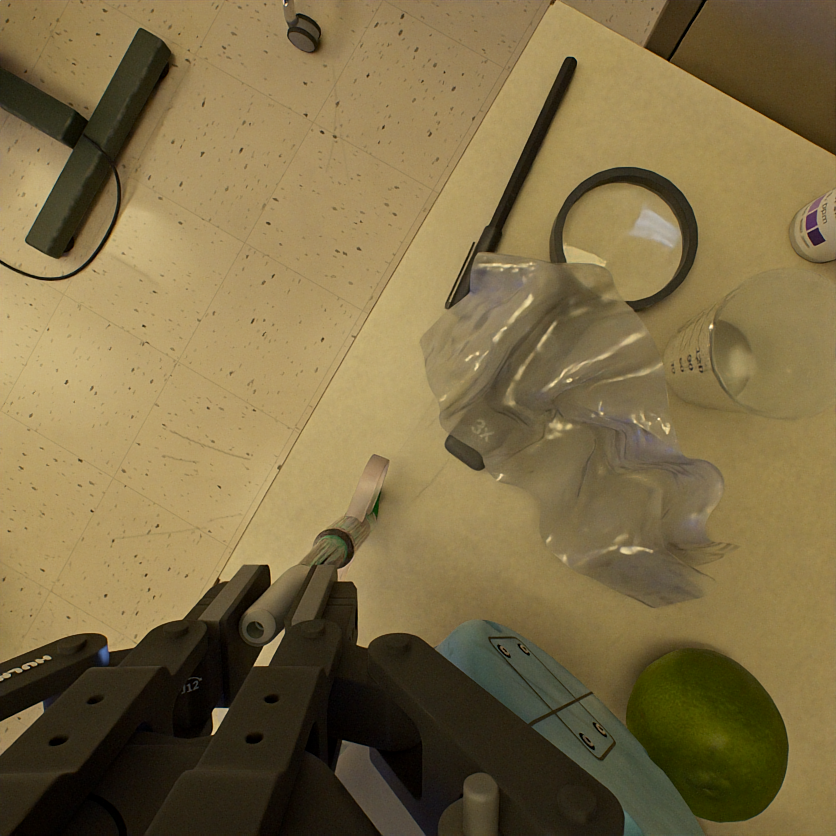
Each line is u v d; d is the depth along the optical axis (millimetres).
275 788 66
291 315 1208
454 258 301
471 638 150
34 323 1229
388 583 307
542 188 298
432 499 305
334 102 1191
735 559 300
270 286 1208
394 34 1183
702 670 255
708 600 302
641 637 303
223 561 1229
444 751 87
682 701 246
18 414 1236
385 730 107
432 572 306
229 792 64
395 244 1196
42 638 1249
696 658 264
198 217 1209
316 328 1207
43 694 99
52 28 1208
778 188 294
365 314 1202
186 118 1203
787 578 300
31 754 73
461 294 290
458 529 305
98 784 76
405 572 307
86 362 1227
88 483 1235
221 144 1202
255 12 1192
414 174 1190
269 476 1220
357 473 306
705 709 240
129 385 1225
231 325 1213
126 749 83
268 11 1191
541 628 305
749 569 300
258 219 1204
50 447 1236
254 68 1195
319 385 1210
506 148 298
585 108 296
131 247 1216
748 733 234
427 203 1191
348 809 73
